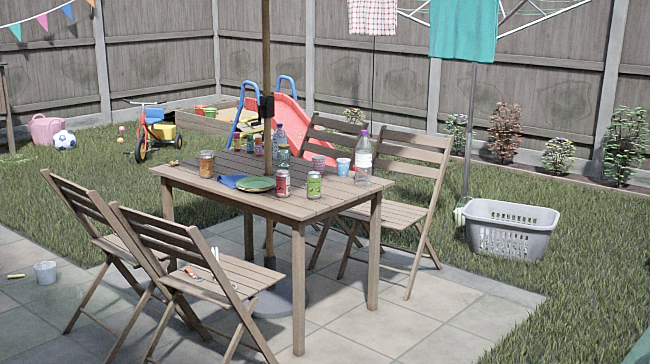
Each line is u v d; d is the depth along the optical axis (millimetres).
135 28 7750
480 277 3839
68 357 2999
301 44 7734
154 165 6055
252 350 3067
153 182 5462
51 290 3636
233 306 2575
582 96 5707
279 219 2903
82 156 6214
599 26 5482
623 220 4718
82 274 3835
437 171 3652
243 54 8436
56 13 6986
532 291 3665
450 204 5055
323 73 7612
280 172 2950
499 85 6197
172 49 8212
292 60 7890
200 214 4823
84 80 7391
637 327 3245
